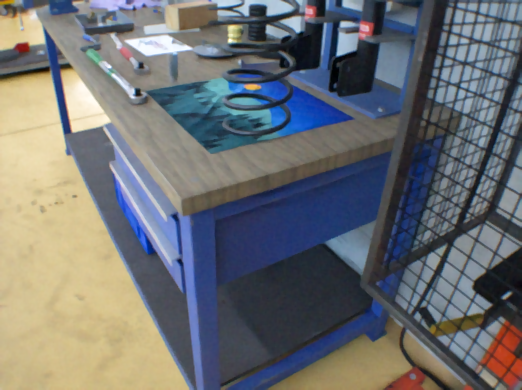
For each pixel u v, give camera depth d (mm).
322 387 1295
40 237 1841
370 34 900
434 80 1068
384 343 1445
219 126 890
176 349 1239
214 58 1316
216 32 1620
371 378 1325
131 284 1638
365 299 1439
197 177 717
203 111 954
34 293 1561
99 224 1944
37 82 3558
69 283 1620
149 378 1295
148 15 1885
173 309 1370
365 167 926
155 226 924
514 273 656
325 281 1508
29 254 1743
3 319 1441
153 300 1398
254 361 1216
